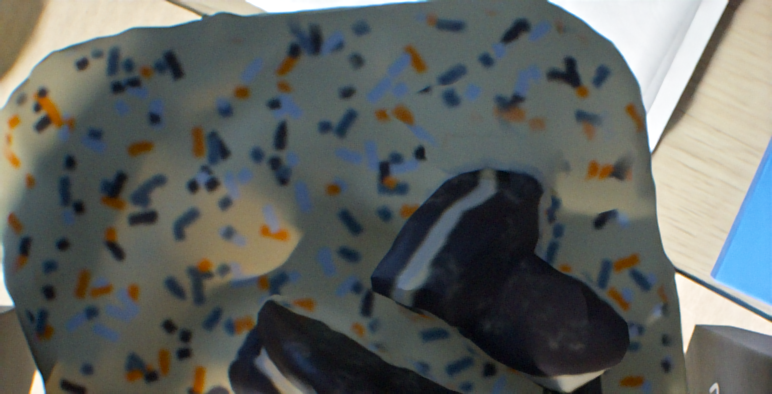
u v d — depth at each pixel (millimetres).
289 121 115
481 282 116
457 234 113
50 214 114
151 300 118
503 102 117
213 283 120
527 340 120
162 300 118
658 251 128
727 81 381
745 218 380
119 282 117
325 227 118
